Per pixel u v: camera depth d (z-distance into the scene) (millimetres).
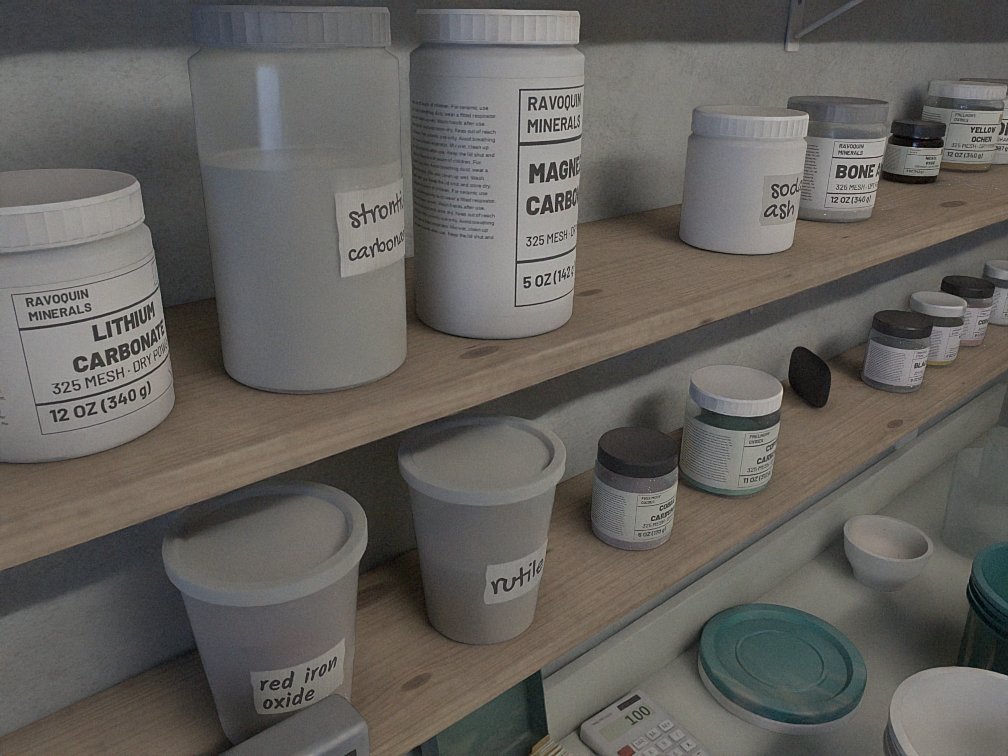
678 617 1068
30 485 324
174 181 508
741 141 625
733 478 807
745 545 1180
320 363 397
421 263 480
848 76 981
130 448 353
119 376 343
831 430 958
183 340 470
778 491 833
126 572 566
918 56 1080
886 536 1290
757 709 985
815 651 1076
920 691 814
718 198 644
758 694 995
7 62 432
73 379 330
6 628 523
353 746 447
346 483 669
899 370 1043
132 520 330
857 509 1366
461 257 458
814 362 999
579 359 482
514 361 449
